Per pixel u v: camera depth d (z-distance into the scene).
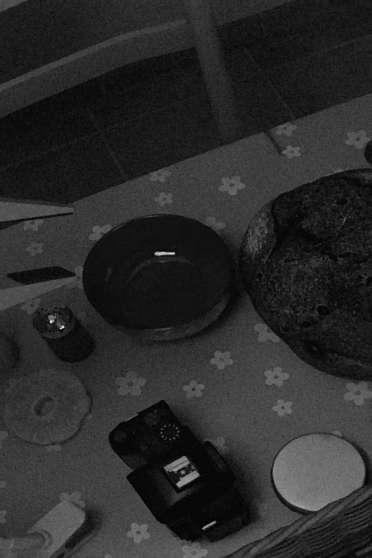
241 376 0.876
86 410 0.878
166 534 0.833
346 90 1.857
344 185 0.841
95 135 1.895
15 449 0.879
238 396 0.869
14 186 1.876
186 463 0.757
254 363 0.878
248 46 1.927
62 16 1.682
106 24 1.743
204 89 1.901
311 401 0.858
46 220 0.962
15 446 0.880
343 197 0.830
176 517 0.761
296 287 0.808
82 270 0.936
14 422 0.882
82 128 1.905
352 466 0.811
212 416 0.866
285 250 0.831
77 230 0.953
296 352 0.840
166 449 0.782
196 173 0.959
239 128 1.299
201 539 0.827
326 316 0.807
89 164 1.871
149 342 0.899
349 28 1.913
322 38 1.912
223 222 0.934
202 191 0.950
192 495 0.751
